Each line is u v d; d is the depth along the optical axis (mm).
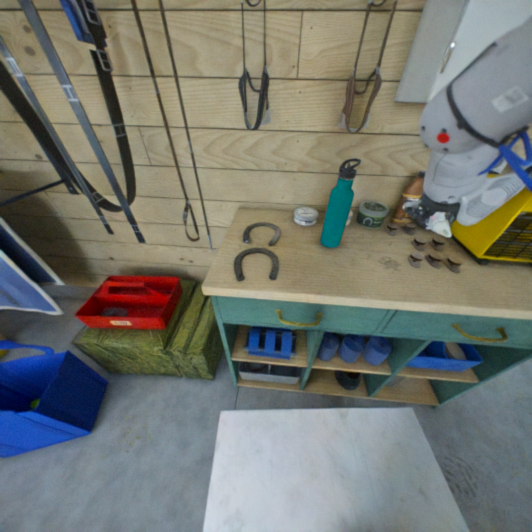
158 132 784
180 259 1208
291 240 742
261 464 400
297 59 624
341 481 384
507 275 615
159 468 874
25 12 489
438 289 565
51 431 843
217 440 426
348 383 1034
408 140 734
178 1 569
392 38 580
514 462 909
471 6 402
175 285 1078
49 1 590
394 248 714
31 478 845
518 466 899
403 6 542
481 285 580
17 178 959
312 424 450
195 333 1001
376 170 807
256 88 676
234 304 625
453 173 269
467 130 186
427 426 1003
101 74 584
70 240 1184
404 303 530
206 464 886
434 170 289
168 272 1290
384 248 713
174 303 1073
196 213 999
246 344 927
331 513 354
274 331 894
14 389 949
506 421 1024
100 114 762
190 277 1281
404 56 601
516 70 138
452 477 869
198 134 777
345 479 386
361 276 600
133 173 798
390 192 857
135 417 1009
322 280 584
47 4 594
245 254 661
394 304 536
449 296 545
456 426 1005
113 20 603
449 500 368
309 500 365
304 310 615
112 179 743
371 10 554
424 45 526
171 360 1048
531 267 647
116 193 778
